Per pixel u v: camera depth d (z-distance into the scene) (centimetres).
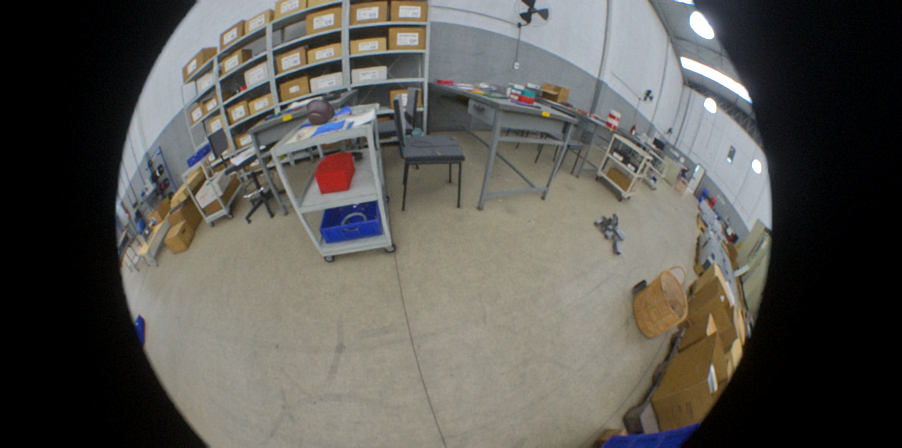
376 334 79.6
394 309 90.9
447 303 95.8
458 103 193.9
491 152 119.1
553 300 96.6
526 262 117.8
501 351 76.4
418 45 159.7
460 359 73.7
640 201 205.1
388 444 38.2
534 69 253.4
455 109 283.1
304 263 103.6
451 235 132.3
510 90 140.3
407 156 116.8
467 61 228.5
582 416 41.0
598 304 91.2
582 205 173.3
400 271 108.6
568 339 77.3
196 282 59.2
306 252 110.3
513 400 56.7
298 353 62.2
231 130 144.9
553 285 104.4
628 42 183.9
